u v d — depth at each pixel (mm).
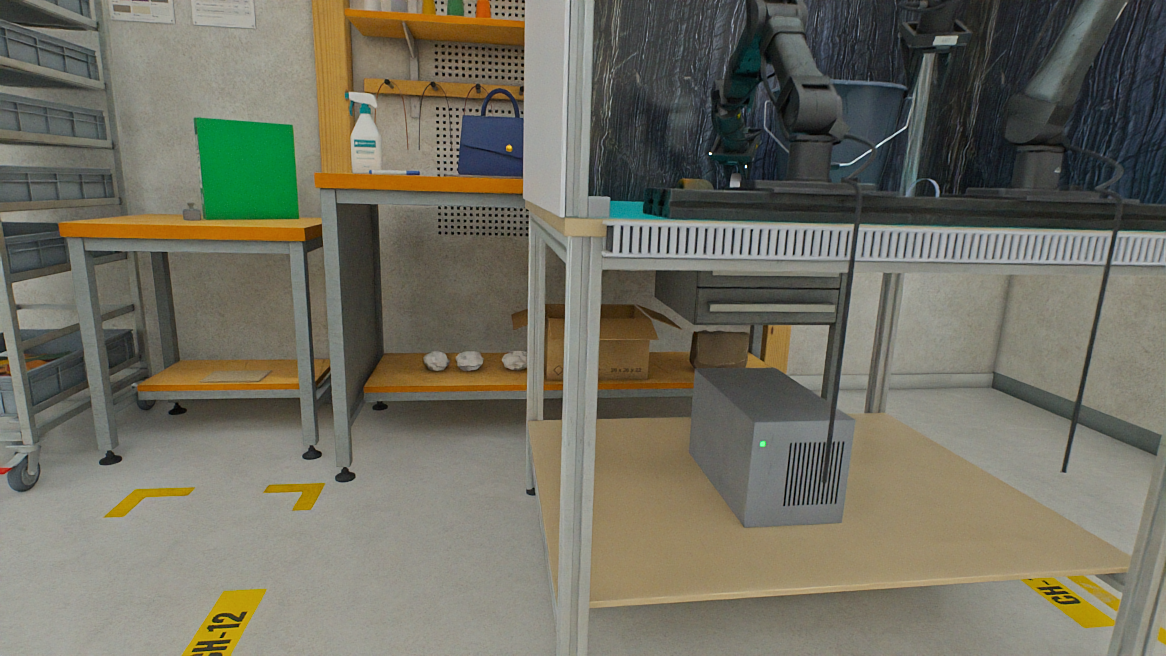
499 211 2570
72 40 2236
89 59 2081
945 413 2680
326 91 2298
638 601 1042
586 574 967
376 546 1580
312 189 2454
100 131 2151
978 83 1606
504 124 2235
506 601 1389
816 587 1088
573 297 867
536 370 1788
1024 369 2877
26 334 2282
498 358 2481
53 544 1545
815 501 1280
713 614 1369
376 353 2441
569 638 988
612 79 1683
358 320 2113
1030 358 2845
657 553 1172
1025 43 1465
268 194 2162
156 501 1761
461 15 2197
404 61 2398
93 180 2113
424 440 2230
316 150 2425
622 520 1284
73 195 2012
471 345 2678
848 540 1237
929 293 2917
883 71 1782
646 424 1805
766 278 1954
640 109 1711
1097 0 903
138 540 1573
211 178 2054
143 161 2352
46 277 2395
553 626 1316
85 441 2133
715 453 1430
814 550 1199
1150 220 973
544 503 1342
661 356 2588
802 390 1424
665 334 2786
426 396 2133
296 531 1635
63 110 1966
